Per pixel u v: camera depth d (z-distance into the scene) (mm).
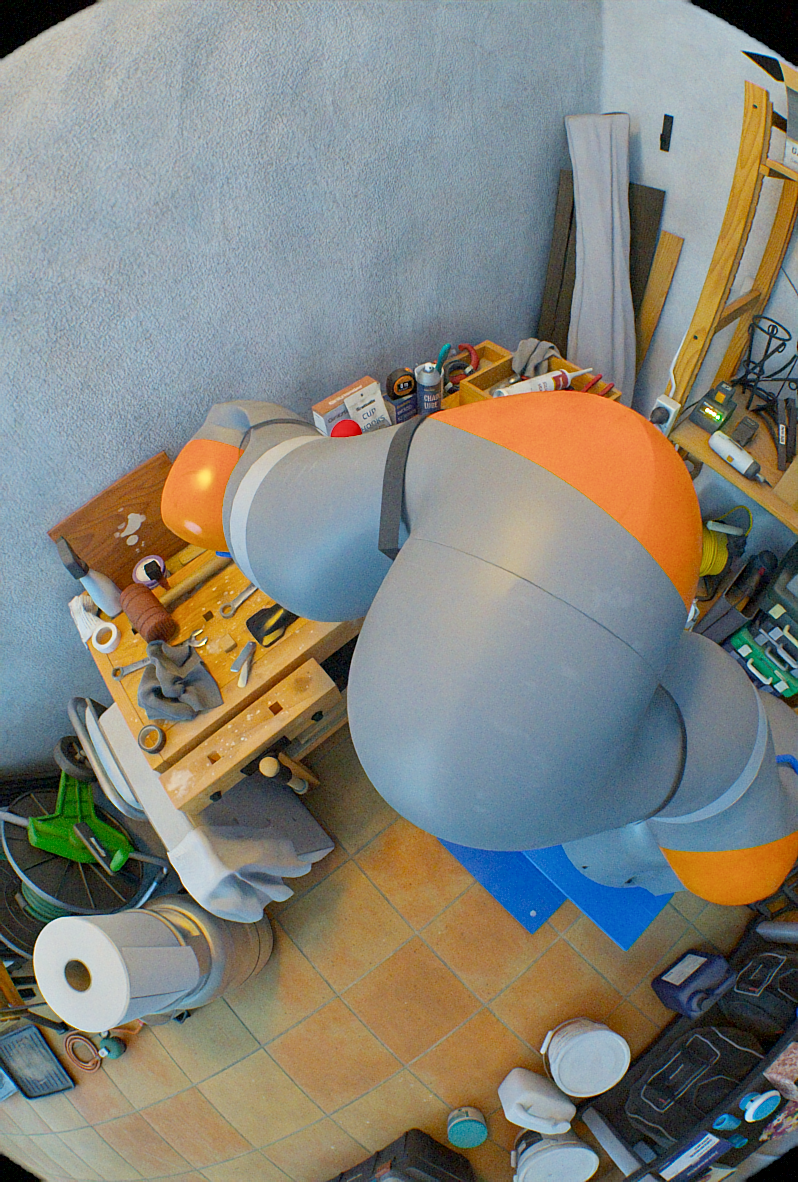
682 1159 434
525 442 191
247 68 470
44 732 1209
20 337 590
